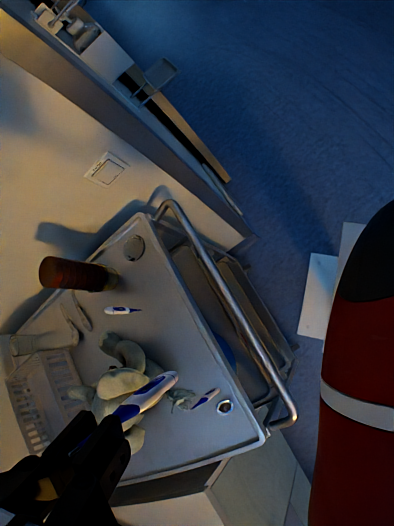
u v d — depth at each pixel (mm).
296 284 1362
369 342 112
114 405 425
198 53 1811
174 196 793
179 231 815
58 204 582
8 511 67
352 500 102
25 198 511
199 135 1713
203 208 936
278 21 1535
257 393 724
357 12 1275
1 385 834
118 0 2521
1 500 72
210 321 810
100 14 2637
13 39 253
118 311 545
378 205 1207
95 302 704
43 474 94
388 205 144
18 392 877
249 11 1652
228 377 516
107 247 700
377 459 96
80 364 711
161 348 601
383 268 117
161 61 592
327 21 1371
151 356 611
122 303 662
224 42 1718
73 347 729
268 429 502
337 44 1337
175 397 540
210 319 810
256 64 1581
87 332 708
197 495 552
